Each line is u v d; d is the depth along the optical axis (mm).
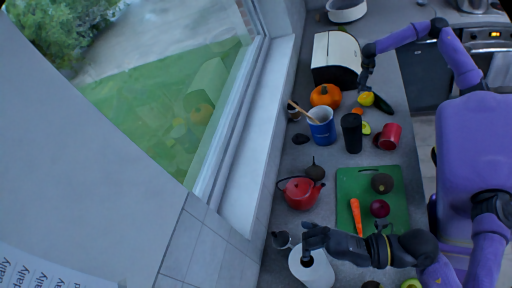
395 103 1201
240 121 1233
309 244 450
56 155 346
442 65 1672
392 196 935
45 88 332
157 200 528
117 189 441
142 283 475
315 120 1159
